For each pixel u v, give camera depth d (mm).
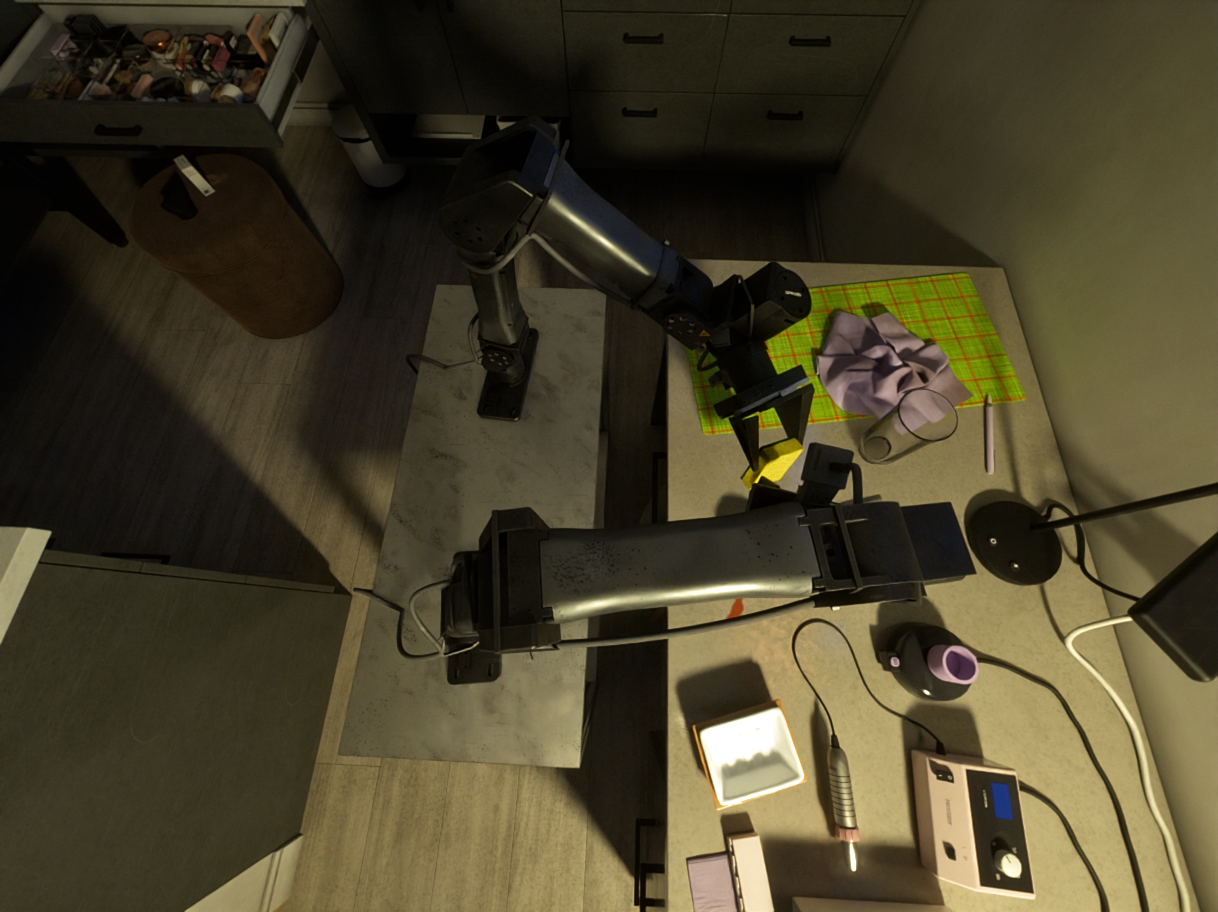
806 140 1563
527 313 883
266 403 1659
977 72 1000
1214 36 592
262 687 1075
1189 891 577
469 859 1202
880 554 280
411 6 1265
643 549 294
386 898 1176
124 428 1631
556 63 1380
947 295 883
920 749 632
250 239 1385
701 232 1909
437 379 836
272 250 1462
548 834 1219
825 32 1280
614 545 295
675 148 1609
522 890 1179
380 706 657
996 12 953
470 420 808
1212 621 343
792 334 857
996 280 897
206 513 1523
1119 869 585
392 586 713
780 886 583
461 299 895
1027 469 766
